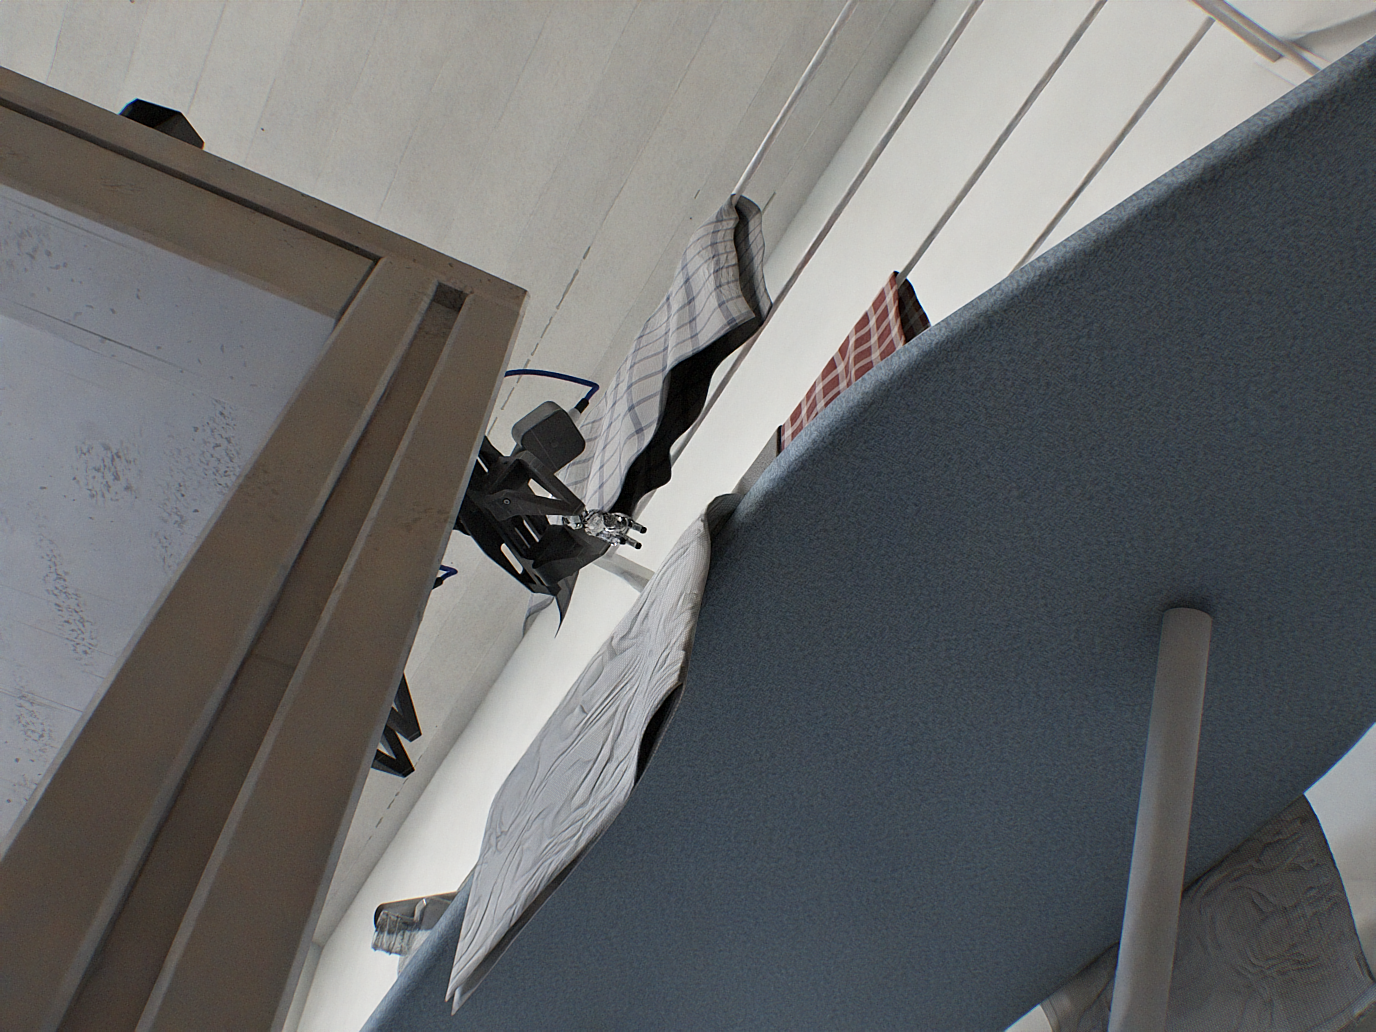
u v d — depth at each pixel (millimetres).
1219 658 571
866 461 515
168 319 275
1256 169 439
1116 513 526
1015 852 653
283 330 275
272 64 2396
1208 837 642
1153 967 472
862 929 694
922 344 495
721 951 710
